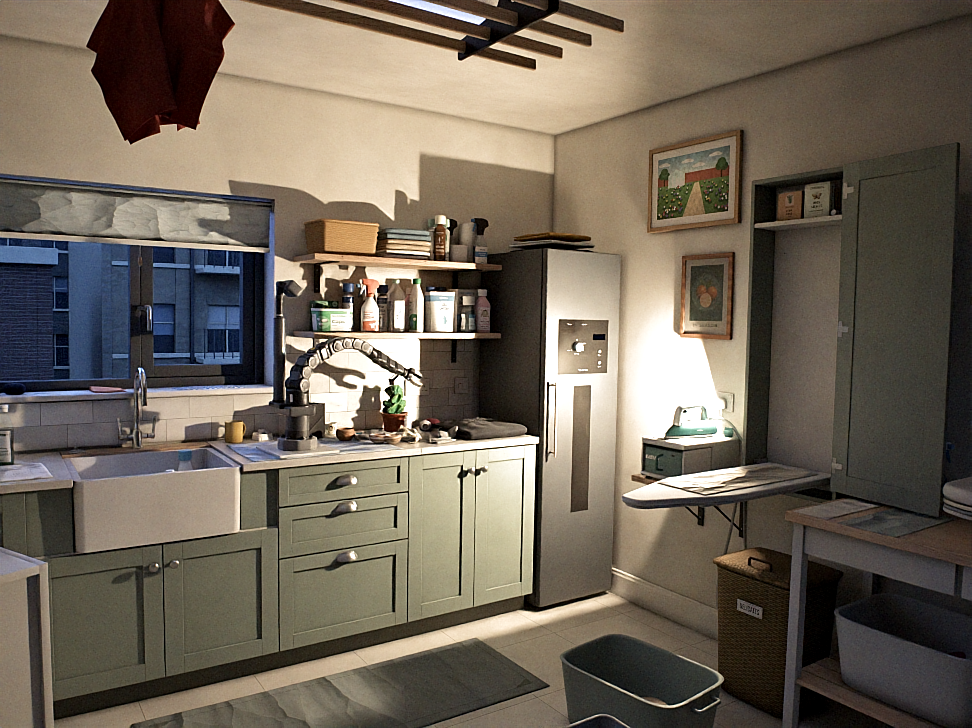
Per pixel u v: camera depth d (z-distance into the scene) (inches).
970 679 86.14
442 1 67.50
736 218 133.02
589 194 166.76
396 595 132.89
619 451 160.23
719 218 136.48
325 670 123.96
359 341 135.71
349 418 151.21
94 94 122.71
